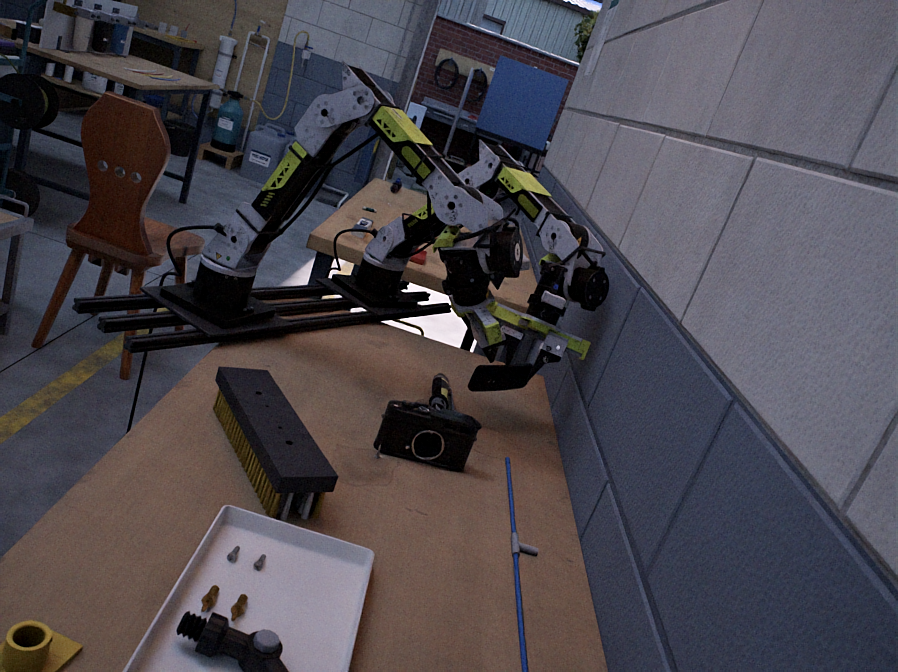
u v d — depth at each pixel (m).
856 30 0.731
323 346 1.380
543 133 9.441
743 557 0.623
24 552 0.685
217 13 6.586
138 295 1.260
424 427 1.076
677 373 0.898
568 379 1.417
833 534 0.520
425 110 10.867
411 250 1.634
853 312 0.584
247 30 6.623
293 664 0.666
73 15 3.754
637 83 1.688
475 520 1.001
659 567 0.773
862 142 0.659
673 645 0.689
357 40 6.641
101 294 2.993
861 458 0.518
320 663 0.678
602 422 1.124
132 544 0.743
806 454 0.585
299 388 1.189
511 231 1.096
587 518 1.046
